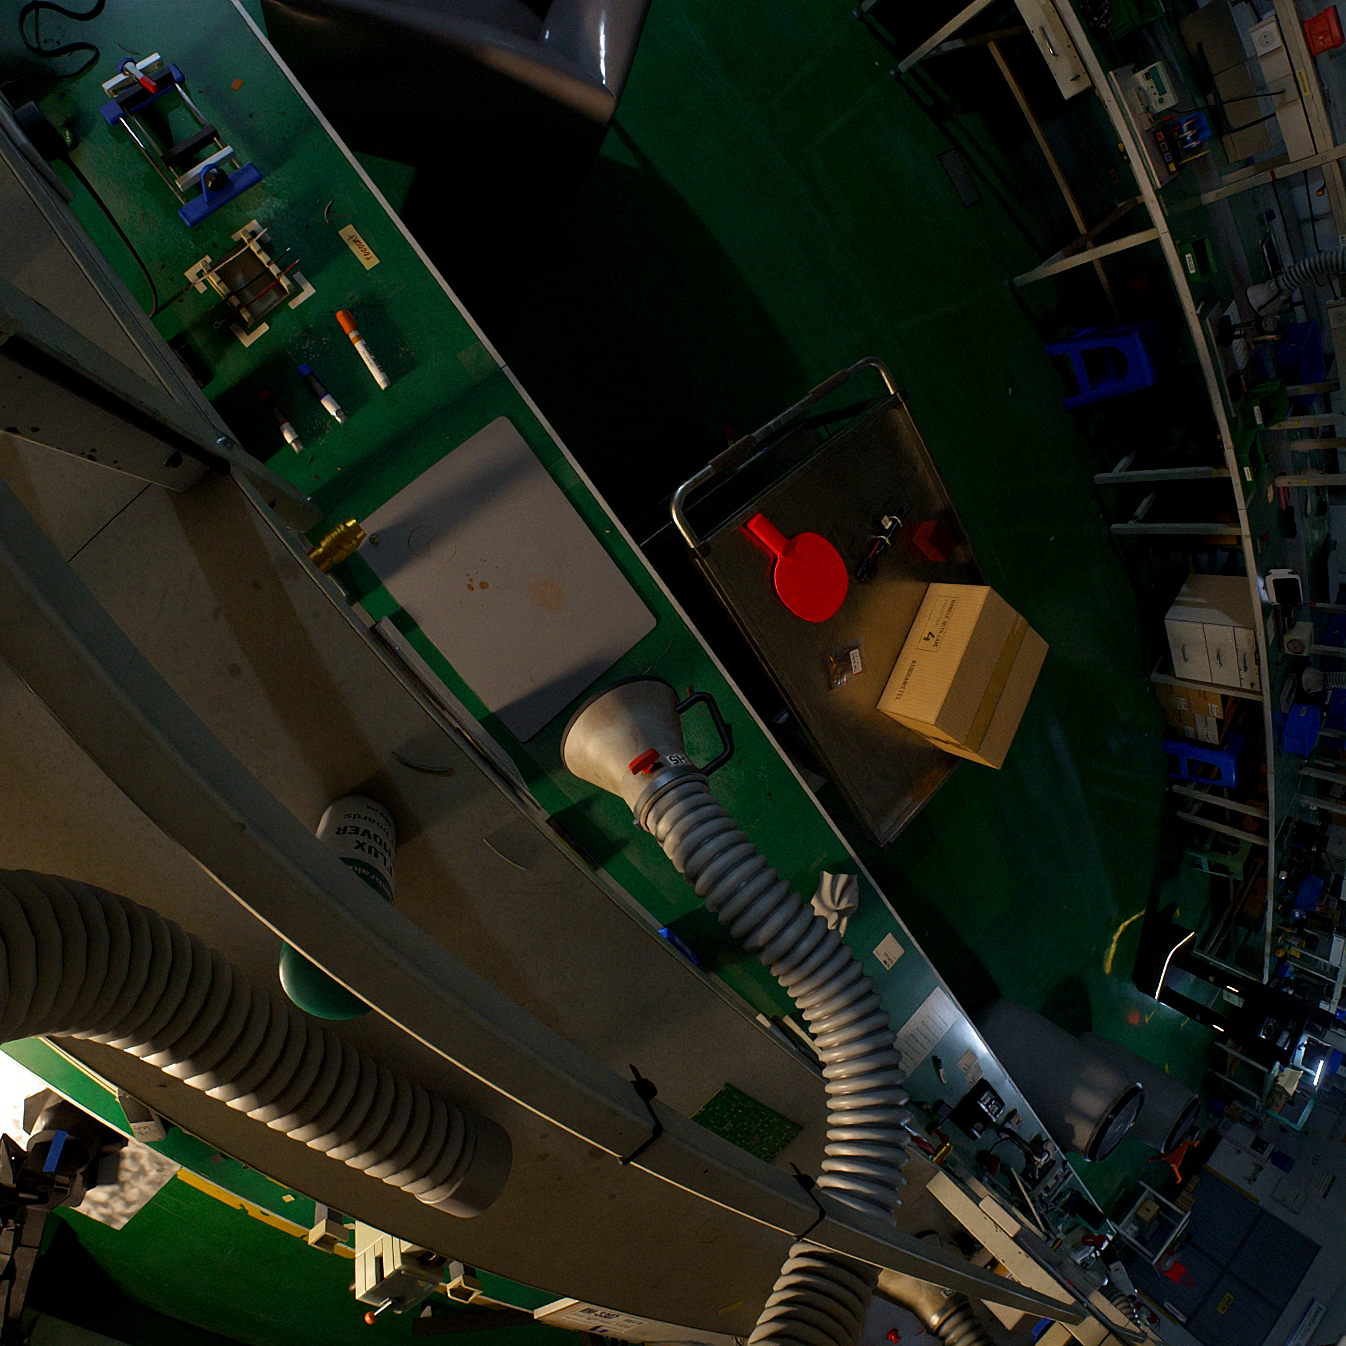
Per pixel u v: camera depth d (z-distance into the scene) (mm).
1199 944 4725
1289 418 2053
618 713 728
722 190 1775
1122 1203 5832
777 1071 639
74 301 283
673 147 1682
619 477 1791
